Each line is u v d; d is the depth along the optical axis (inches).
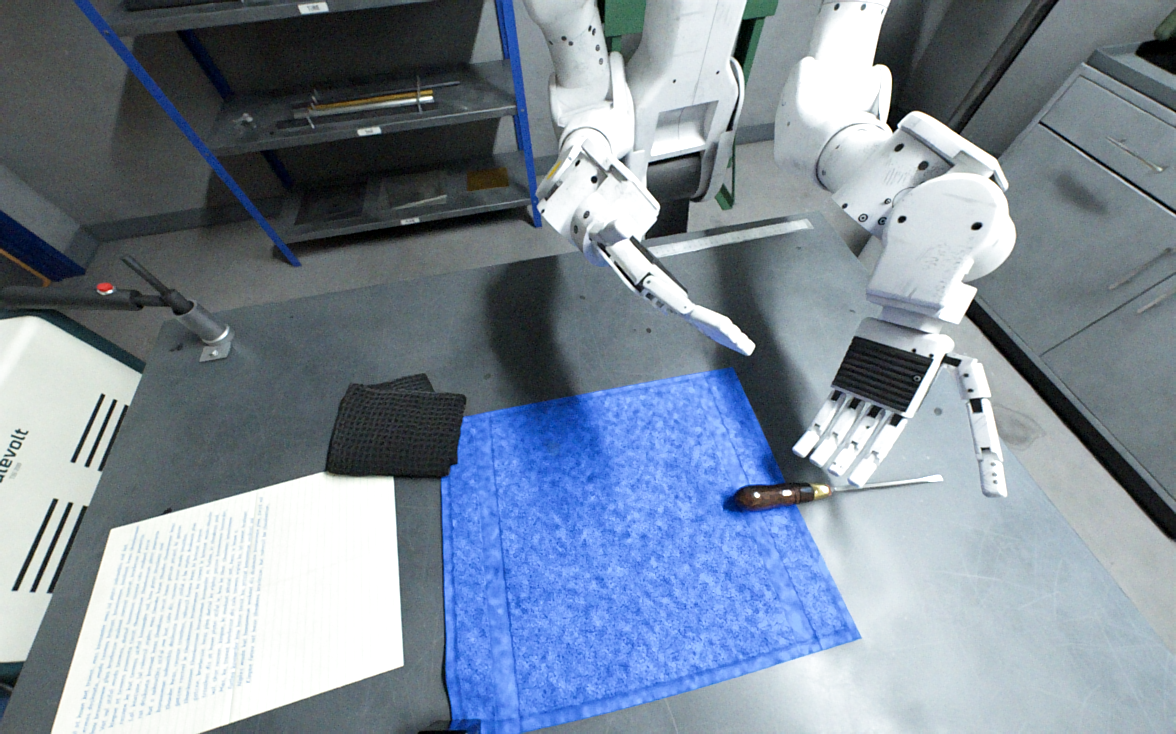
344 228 73.20
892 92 90.70
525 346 24.53
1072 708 15.24
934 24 80.63
